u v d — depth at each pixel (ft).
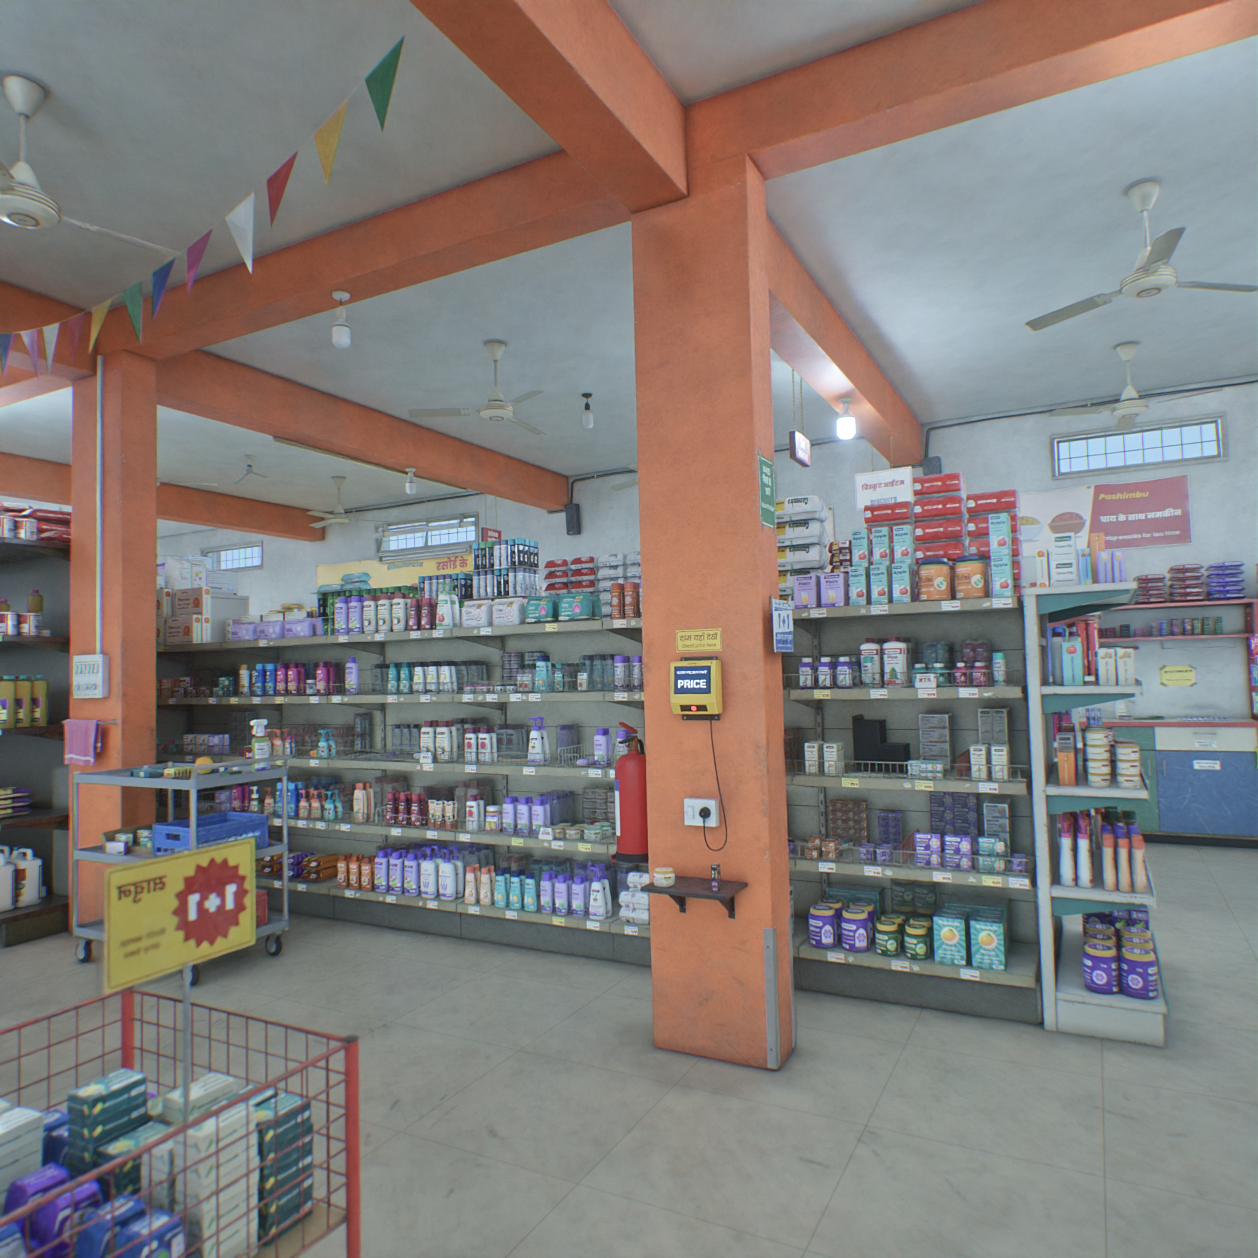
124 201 12.000
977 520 12.817
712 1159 7.753
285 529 33.221
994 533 10.773
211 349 17.440
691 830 9.938
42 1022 11.308
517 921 13.921
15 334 14.393
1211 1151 7.674
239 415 18.179
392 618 15.536
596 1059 9.809
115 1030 10.985
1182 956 12.666
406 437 22.611
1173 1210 6.871
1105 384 21.171
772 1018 9.423
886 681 11.322
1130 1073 9.150
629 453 26.696
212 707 19.465
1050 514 22.651
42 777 16.482
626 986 12.048
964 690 10.808
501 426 23.414
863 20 8.986
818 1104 8.674
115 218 12.433
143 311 14.973
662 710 10.155
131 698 15.095
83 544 15.578
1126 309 16.636
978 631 12.079
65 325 15.112
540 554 30.044
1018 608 10.634
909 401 22.132
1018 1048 9.808
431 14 7.285
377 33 8.990
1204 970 12.081
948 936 10.884
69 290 14.665
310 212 12.409
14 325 14.386
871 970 11.332
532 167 11.257
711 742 9.857
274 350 17.580
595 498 29.089
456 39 7.580
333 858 16.461
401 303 15.520
